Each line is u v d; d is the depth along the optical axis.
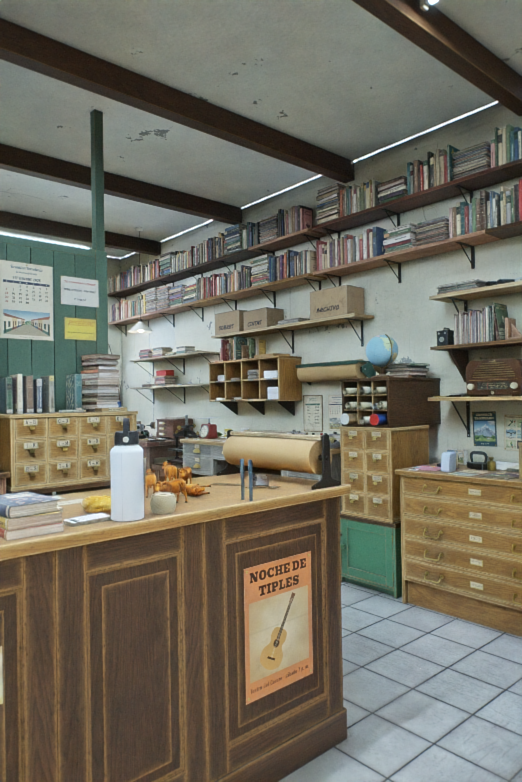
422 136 4.177
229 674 1.804
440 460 4.079
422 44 2.874
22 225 5.825
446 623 3.216
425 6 2.669
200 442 5.237
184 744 1.681
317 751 2.036
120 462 1.568
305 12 2.850
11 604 1.372
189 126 3.691
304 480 2.295
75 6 2.778
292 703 1.977
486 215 3.612
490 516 3.108
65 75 3.091
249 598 1.855
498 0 2.788
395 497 3.678
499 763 1.986
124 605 1.563
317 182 4.964
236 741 1.811
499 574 3.071
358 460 3.855
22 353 3.404
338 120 3.967
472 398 3.571
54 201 5.463
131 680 1.572
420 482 3.436
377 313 4.489
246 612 1.845
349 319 4.505
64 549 1.455
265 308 5.124
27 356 3.423
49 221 6.009
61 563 1.449
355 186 4.412
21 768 1.380
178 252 6.260
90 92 3.551
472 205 3.663
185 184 5.092
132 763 1.569
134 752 1.573
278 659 1.933
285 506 1.939
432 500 3.376
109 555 1.536
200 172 4.829
